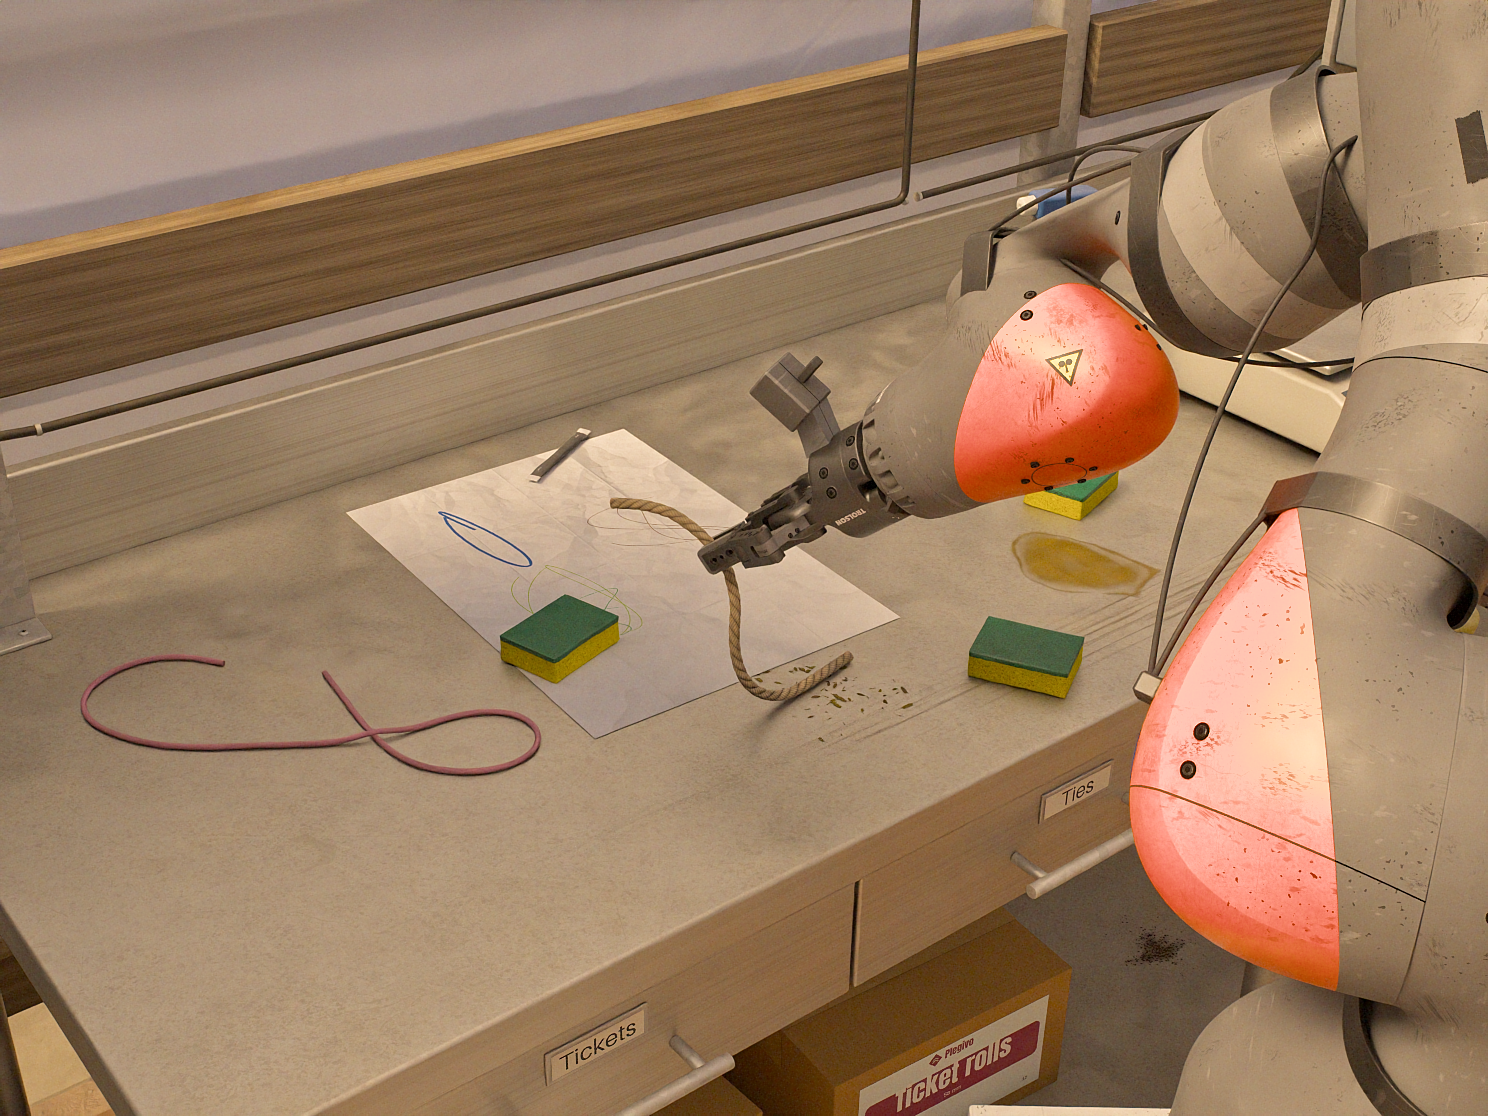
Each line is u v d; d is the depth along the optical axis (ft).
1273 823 2.654
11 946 4.102
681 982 4.252
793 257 6.517
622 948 3.984
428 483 5.750
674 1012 4.282
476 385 5.905
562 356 6.069
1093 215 3.812
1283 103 3.378
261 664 4.890
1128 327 3.869
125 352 5.311
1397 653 2.672
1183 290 3.516
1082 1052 6.706
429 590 5.215
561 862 4.223
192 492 5.439
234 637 4.999
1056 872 4.821
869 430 4.180
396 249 5.717
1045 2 7.198
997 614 5.143
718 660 4.927
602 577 5.281
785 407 4.272
